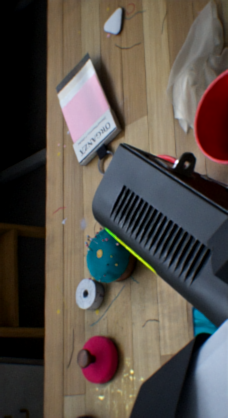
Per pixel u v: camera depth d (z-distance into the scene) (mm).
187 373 81
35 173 2709
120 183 478
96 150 930
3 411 2049
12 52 3090
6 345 2584
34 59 2923
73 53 1046
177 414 76
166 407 75
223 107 687
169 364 86
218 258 118
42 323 2441
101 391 823
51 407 889
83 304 863
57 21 1105
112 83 951
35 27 2979
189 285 409
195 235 412
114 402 802
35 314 2487
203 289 399
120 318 827
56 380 894
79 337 879
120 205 474
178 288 423
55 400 886
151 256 441
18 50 3051
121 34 962
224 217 398
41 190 2647
